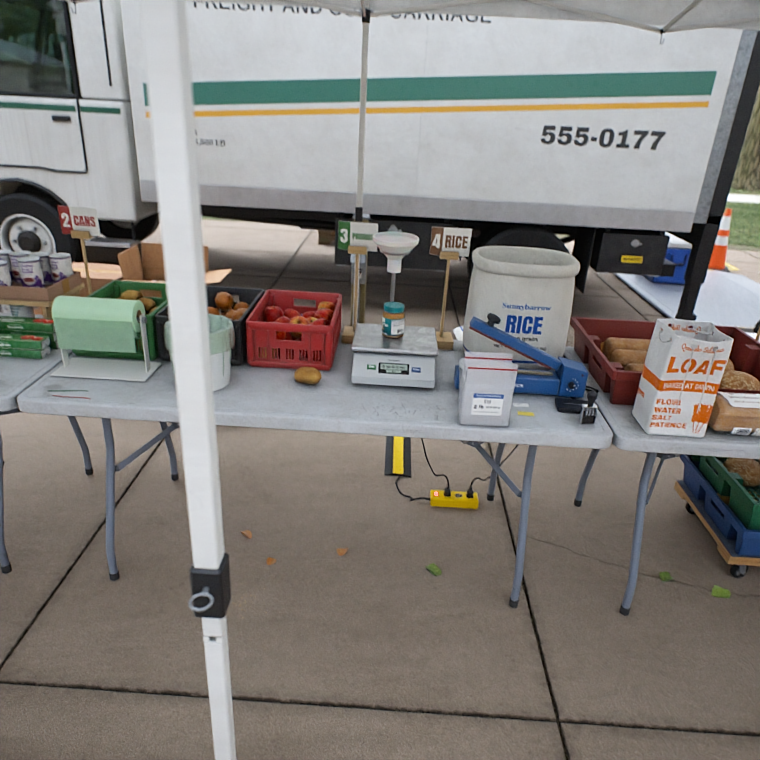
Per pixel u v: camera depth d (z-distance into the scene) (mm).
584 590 2266
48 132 4695
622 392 1998
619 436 1833
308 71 4274
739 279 6710
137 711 1738
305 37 4188
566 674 1924
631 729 1763
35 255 2357
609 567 2388
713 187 4483
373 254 4815
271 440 3141
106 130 4679
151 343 2131
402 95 4312
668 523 2665
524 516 2086
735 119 4290
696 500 2589
